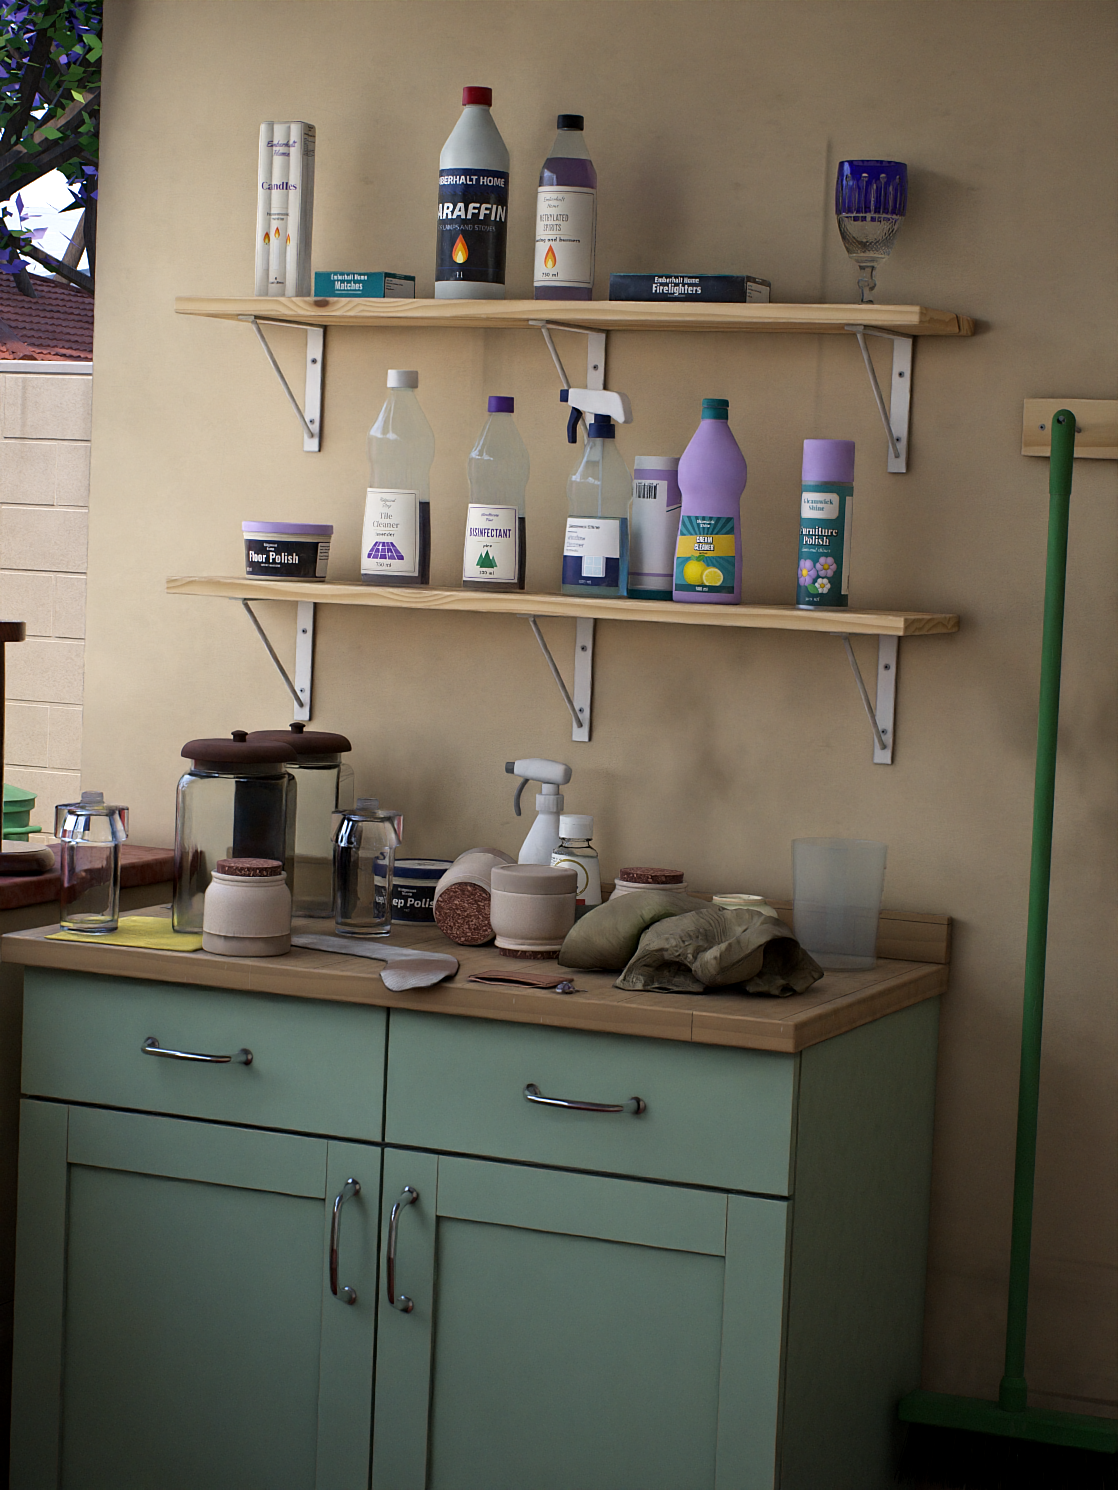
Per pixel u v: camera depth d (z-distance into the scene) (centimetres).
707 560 389.6
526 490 414.5
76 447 944.0
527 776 404.7
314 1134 374.7
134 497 438.9
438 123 416.9
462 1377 367.2
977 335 388.5
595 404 396.1
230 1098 377.1
